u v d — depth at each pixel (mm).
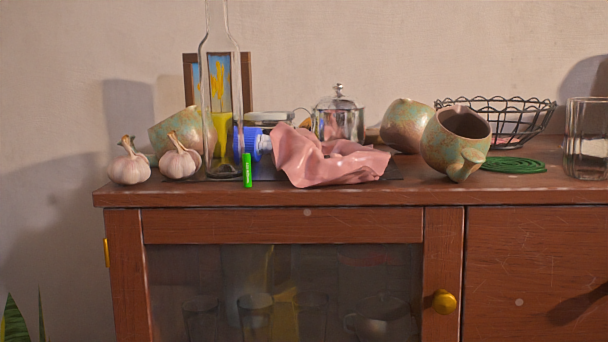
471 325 732
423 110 872
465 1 1065
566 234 698
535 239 702
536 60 1081
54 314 1261
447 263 715
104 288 1240
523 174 753
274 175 773
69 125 1163
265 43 1104
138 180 730
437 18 1075
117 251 738
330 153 770
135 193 713
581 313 720
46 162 1183
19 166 1189
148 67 1127
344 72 1107
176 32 1109
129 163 722
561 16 1061
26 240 1225
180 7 1098
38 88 1149
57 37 1124
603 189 678
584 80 1085
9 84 1151
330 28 1090
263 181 749
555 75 1086
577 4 1055
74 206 1201
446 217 702
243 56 995
